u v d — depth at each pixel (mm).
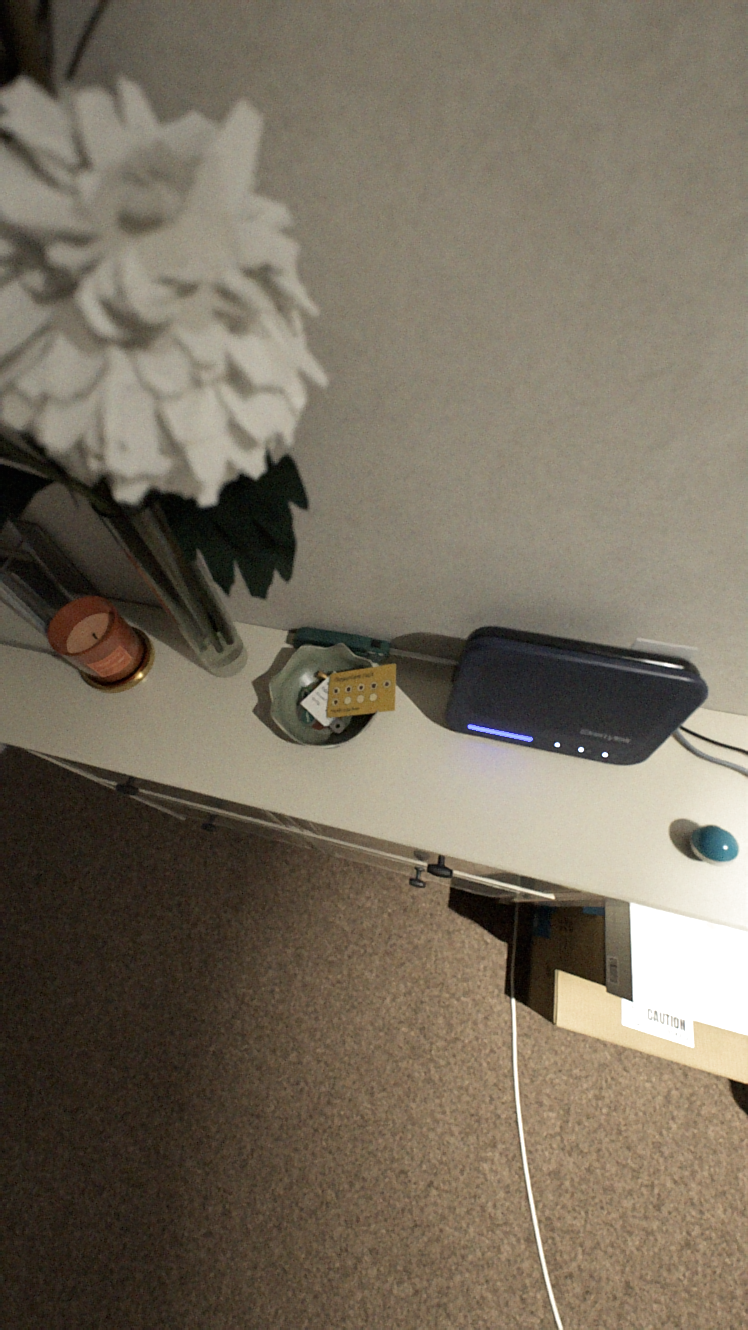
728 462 292
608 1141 1102
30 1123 1183
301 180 225
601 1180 1074
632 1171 1077
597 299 237
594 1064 1167
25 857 1484
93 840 1494
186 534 332
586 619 459
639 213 207
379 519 409
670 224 207
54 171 156
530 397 287
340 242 242
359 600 527
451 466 344
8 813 1553
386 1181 1095
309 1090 1179
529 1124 1124
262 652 617
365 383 305
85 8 194
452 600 485
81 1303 1036
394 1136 1130
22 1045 1259
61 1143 1162
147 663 606
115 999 1294
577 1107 1133
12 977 1334
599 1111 1127
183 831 1490
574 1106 1134
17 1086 1219
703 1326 967
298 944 1327
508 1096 1150
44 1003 1300
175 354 174
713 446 286
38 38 175
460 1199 1074
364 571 478
